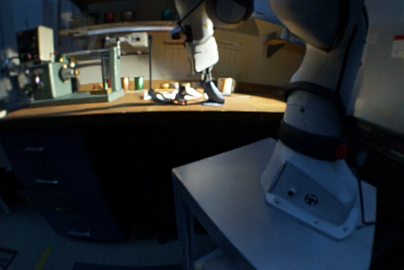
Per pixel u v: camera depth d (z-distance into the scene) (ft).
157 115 1.563
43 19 1.979
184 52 3.427
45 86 1.615
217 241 0.708
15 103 2.390
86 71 3.034
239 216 0.726
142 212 3.307
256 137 4.818
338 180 0.580
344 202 0.529
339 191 0.558
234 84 3.448
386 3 1.745
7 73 1.823
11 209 2.184
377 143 1.589
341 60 0.581
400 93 1.134
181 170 1.095
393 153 1.332
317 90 0.573
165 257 2.327
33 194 1.553
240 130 4.587
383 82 1.344
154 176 4.562
